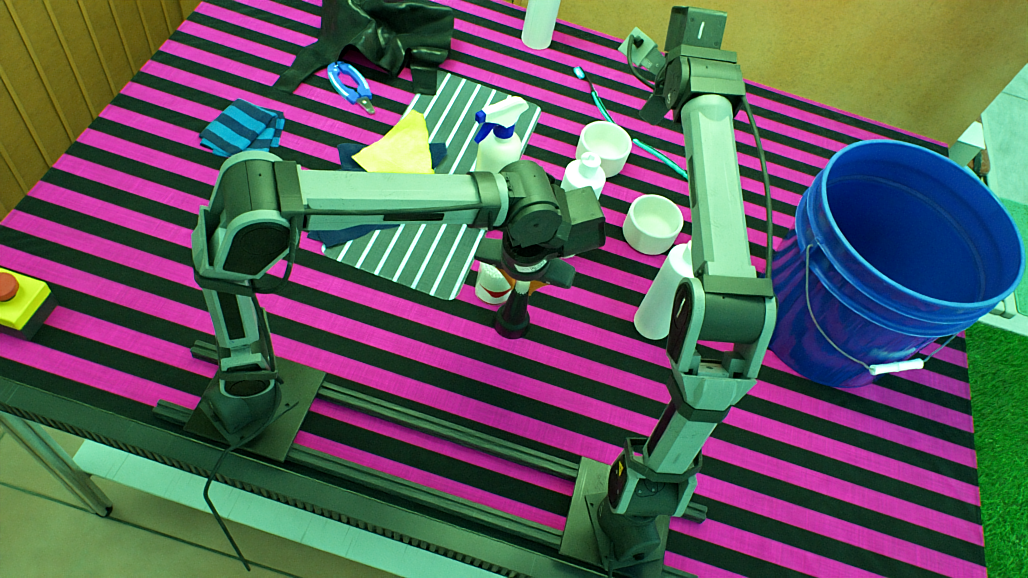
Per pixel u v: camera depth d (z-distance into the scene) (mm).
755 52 1720
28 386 999
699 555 1024
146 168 1219
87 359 1028
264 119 1286
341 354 1097
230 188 673
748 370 728
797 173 1478
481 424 1074
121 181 1197
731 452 1118
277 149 1287
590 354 1169
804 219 1100
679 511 885
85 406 996
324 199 686
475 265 1225
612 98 1506
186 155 1247
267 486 979
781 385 1198
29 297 1006
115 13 1707
